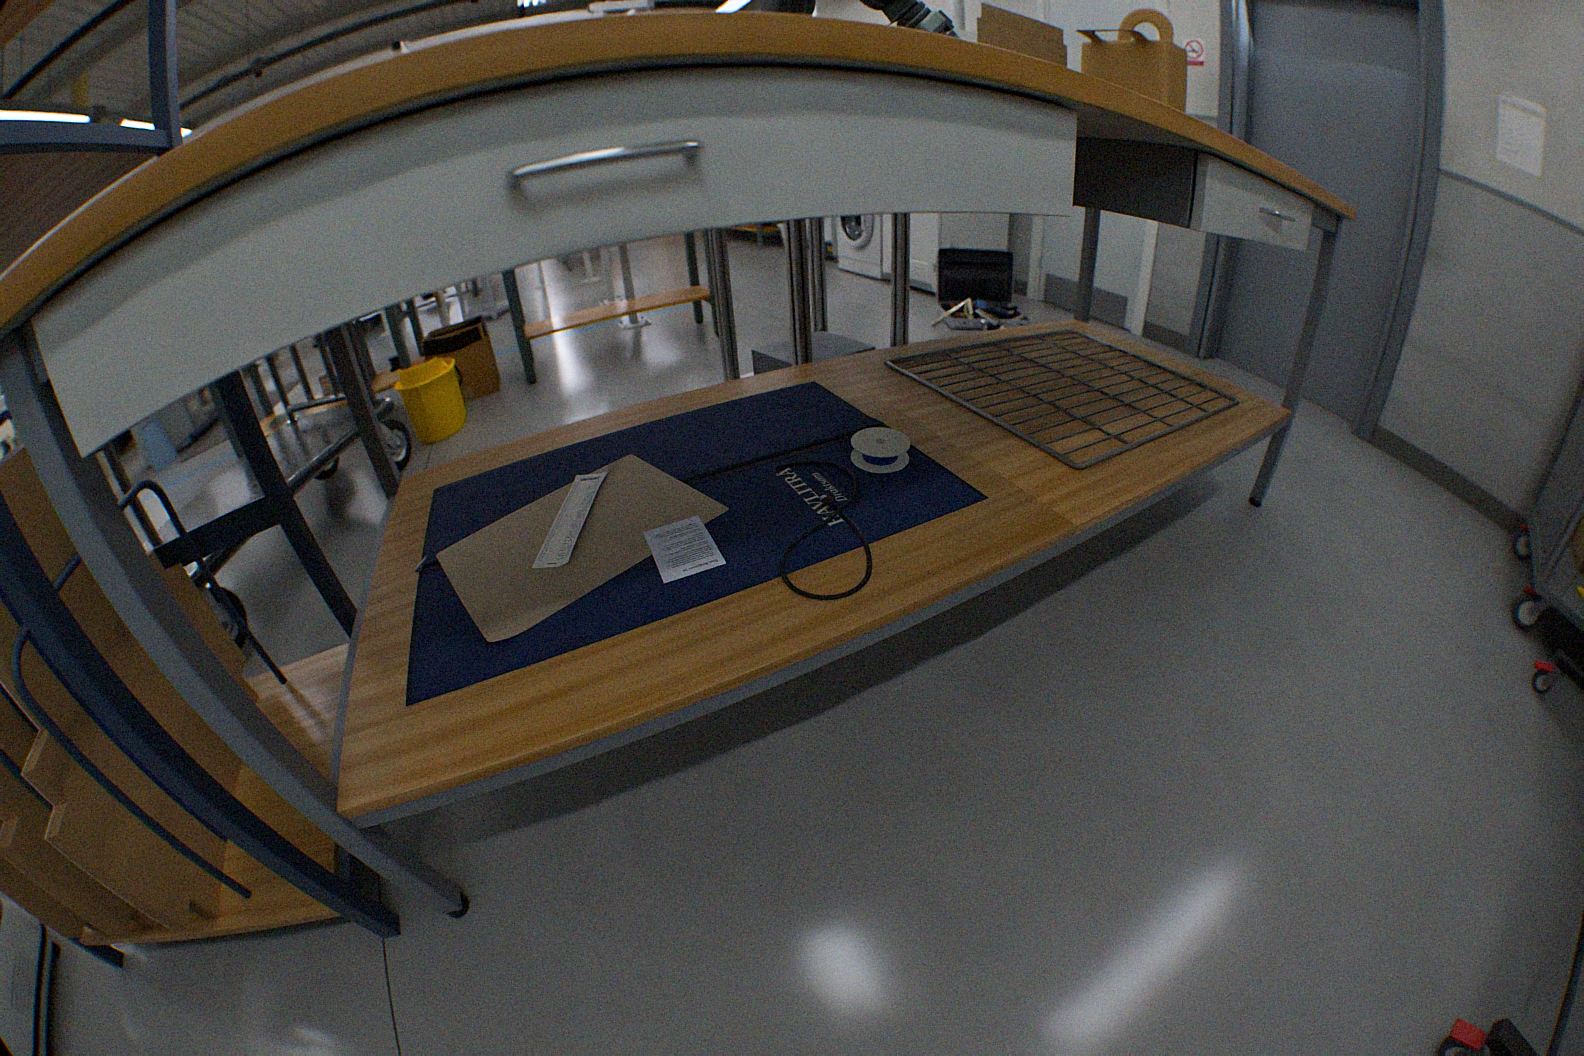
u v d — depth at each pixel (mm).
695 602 679
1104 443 986
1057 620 1049
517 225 273
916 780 794
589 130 262
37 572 150
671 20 228
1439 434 1349
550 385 2319
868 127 337
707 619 657
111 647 366
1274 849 586
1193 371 1351
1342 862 525
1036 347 1466
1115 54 1052
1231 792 687
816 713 909
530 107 238
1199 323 2335
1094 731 831
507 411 2110
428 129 215
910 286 3578
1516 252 773
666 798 779
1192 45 1639
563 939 581
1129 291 2671
